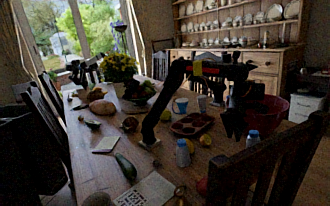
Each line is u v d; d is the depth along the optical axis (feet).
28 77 10.404
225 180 1.367
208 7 10.892
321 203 4.329
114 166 2.670
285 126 3.071
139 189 2.173
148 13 12.904
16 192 4.149
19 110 5.212
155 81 7.334
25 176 4.344
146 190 2.146
